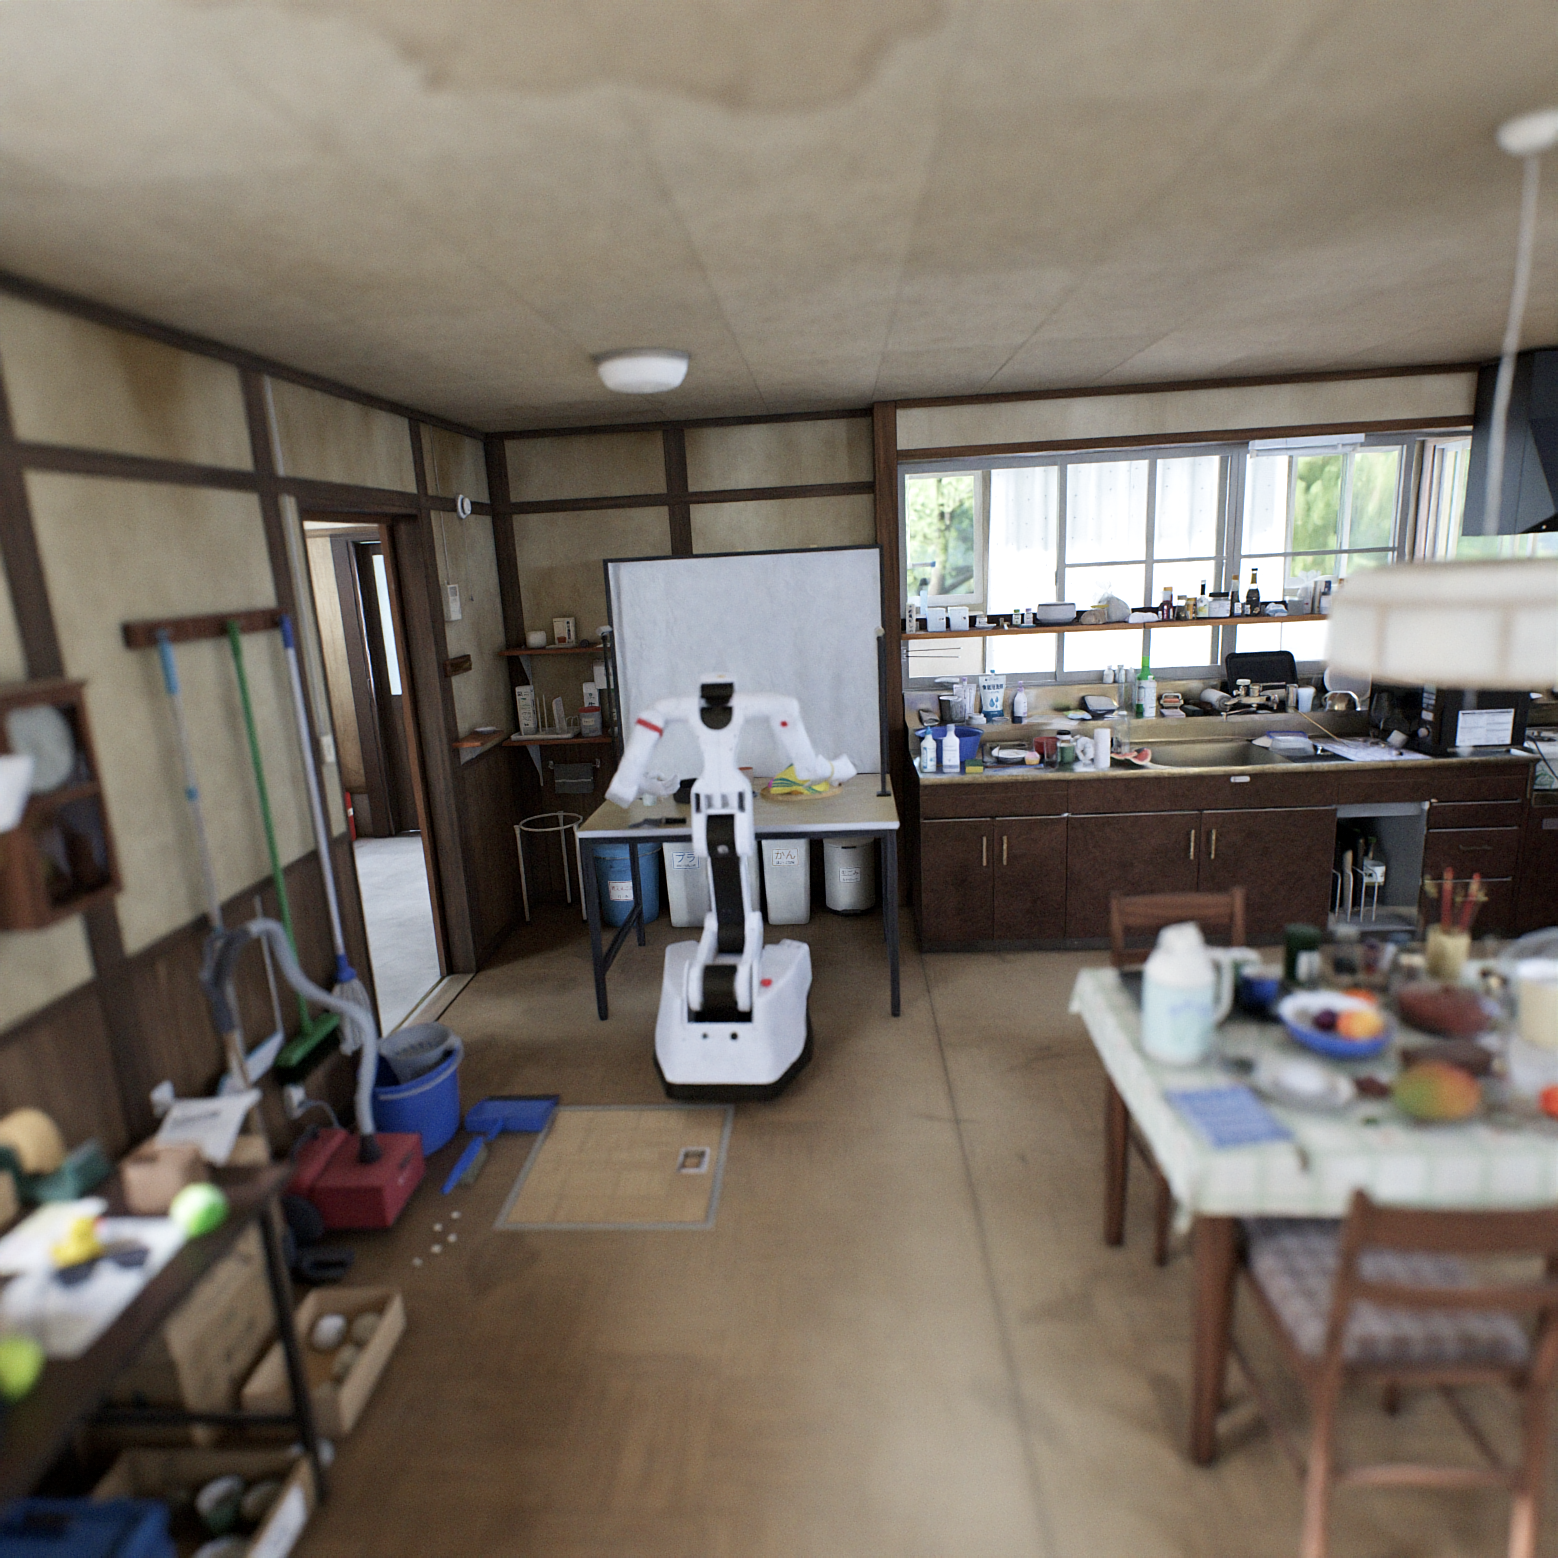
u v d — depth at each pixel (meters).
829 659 4.426
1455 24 1.336
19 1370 1.342
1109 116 1.570
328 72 1.302
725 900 3.558
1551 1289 1.492
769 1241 2.661
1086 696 4.896
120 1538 1.522
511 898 5.044
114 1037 2.283
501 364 3.234
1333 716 4.607
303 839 3.122
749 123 1.525
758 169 1.709
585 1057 3.704
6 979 2.002
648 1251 2.647
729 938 3.589
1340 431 4.414
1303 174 1.877
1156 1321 2.321
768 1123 3.212
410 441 4.029
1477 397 4.332
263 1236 1.840
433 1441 2.105
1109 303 2.839
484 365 3.235
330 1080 3.231
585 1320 2.418
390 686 6.815
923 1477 1.964
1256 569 4.632
